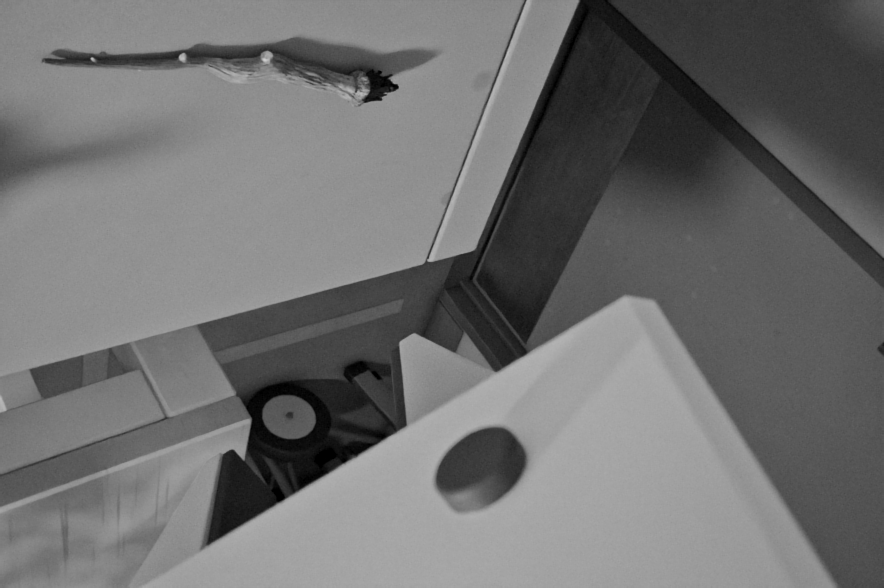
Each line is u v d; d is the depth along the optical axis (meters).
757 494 0.052
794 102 1.630
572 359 0.070
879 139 1.528
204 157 0.337
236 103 0.327
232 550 0.076
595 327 0.072
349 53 0.338
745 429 1.969
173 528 0.141
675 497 0.054
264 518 0.077
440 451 0.070
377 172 0.392
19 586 0.452
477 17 0.359
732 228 1.884
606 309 0.073
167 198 0.341
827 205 1.625
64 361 1.977
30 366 0.365
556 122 2.200
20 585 0.452
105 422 0.442
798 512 1.911
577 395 0.066
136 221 0.341
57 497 0.418
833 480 1.830
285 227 0.386
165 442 0.440
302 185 0.374
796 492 1.904
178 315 0.389
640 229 2.073
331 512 0.072
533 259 2.369
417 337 0.145
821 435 1.829
